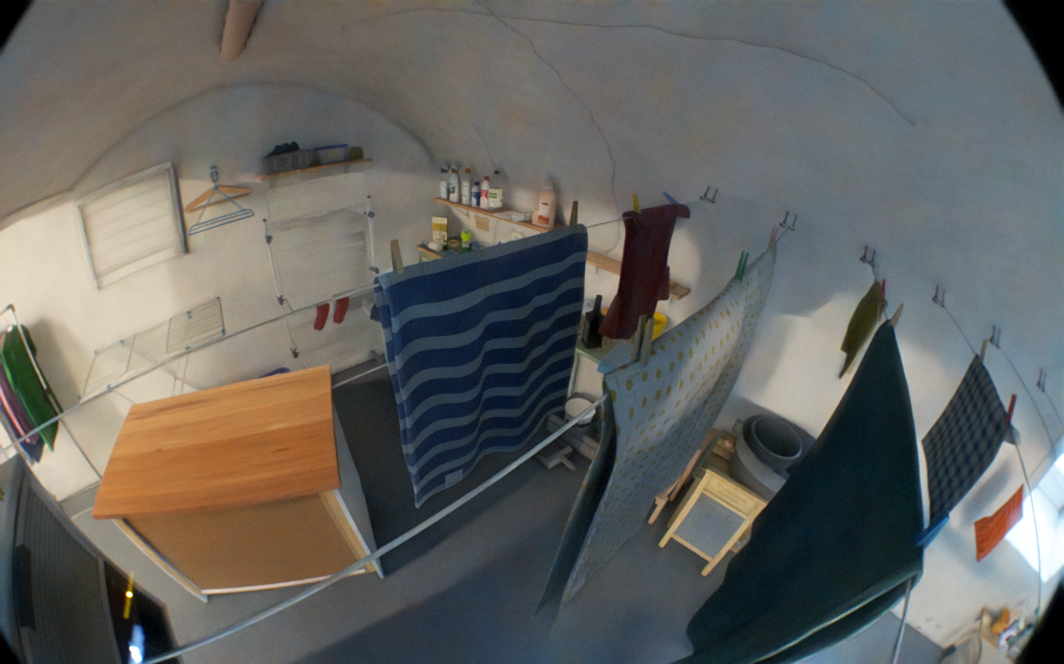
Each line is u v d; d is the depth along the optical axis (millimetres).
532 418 876
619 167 1512
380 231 2554
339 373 2765
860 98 420
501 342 697
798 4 305
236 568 1067
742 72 604
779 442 1490
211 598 1102
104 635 188
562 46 835
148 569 1052
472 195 2351
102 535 1036
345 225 2335
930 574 774
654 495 770
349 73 1428
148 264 1396
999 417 227
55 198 676
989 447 240
